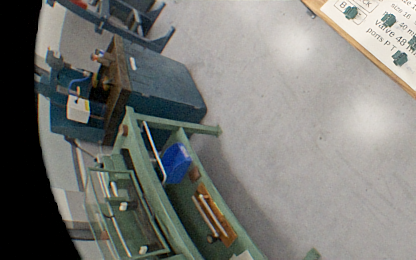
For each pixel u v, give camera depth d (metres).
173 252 0.703
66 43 0.878
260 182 1.586
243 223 1.525
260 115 1.706
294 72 1.747
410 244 1.373
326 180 1.536
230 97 1.781
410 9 0.786
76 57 0.990
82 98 0.835
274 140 1.646
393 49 0.761
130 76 1.098
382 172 1.506
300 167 1.578
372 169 1.518
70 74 0.808
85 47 1.161
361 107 1.621
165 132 1.457
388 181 1.488
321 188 1.527
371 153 1.543
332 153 1.574
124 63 1.093
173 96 1.439
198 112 1.679
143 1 2.158
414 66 0.740
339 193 1.506
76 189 0.552
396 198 1.456
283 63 1.778
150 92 1.216
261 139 1.661
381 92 1.627
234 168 1.637
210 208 1.148
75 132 0.674
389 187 1.478
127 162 0.816
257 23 1.907
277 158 1.613
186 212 1.172
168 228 0.746
